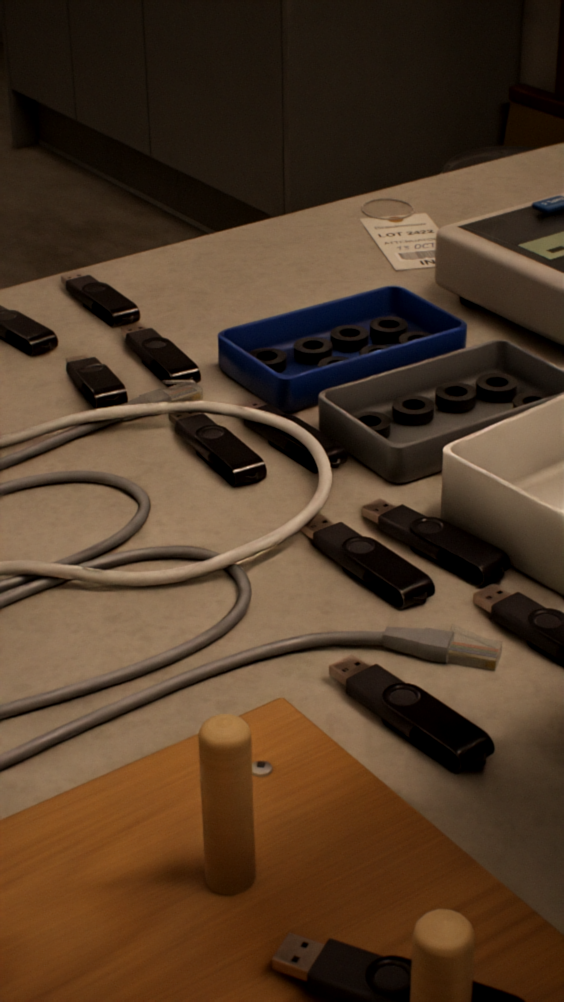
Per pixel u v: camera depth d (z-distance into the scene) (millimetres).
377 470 768
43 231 3565
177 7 3248
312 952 480
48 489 766
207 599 683
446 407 820
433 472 770
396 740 601
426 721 593
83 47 3620
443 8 3151
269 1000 474
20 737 605
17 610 678
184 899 510
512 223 932
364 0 3034
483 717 612
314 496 730
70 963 488
